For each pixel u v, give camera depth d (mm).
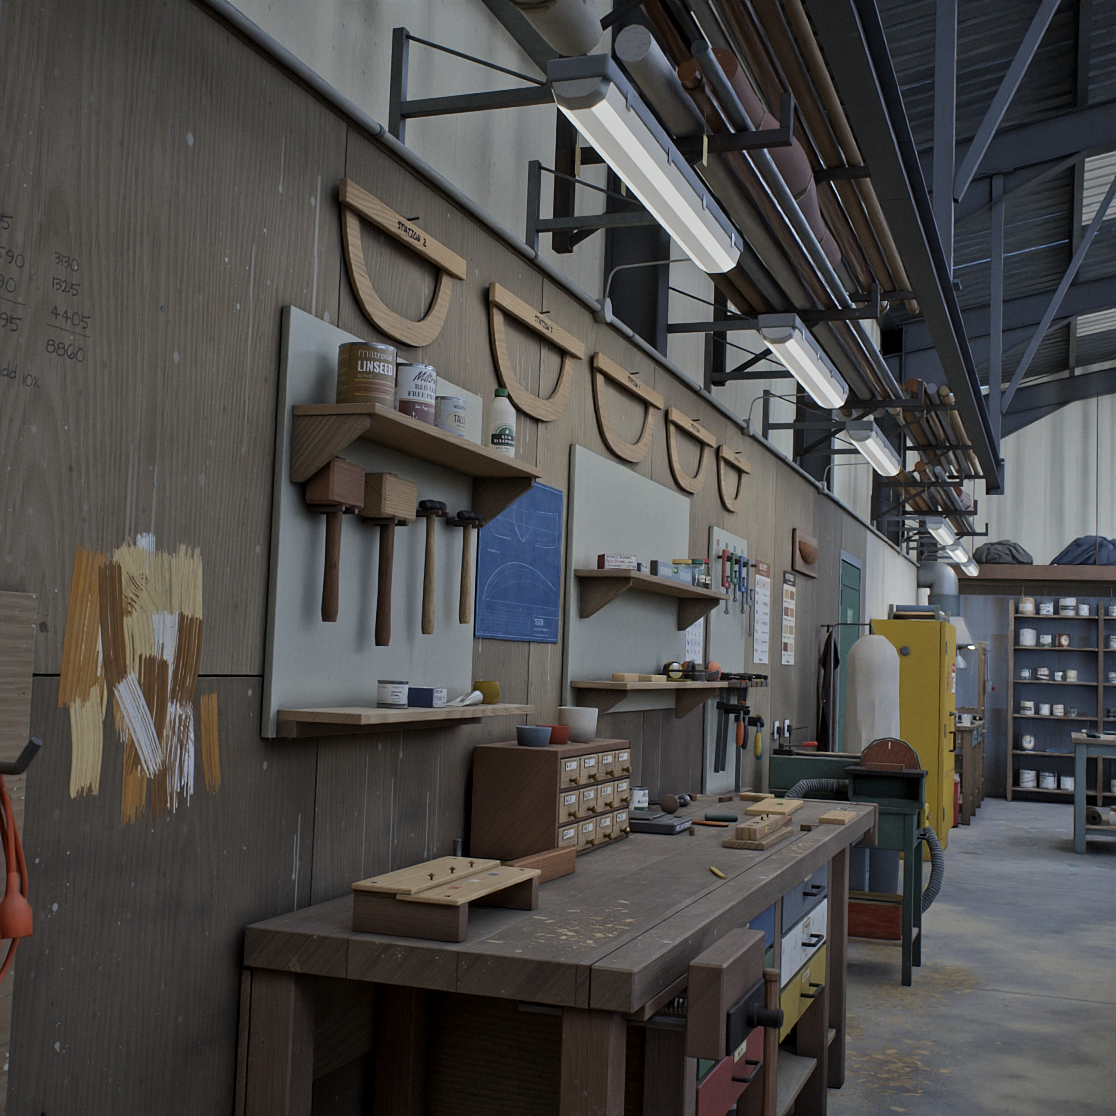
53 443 1977
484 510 3314
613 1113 2215
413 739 3090
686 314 6224
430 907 2355
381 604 2795
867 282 7590
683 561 4844
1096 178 10094
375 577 2864
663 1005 2338
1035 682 15349
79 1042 2042
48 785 1974
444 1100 2898
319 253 2677
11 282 1895
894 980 6200
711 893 2940
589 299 4122
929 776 10199
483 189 4035
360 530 2800
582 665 4111
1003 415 16153
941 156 4712
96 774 2070
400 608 2974
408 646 3012
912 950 6522
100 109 2066
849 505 11051
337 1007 2722
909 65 7852
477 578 3408
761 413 7779
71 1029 2025
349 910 2595
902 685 10315
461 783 3341
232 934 2418
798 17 4538
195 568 2302
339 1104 2787
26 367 1924
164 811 2231
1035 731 15685
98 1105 2084
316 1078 2647
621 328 4437
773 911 3435
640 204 3846
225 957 2398
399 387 2752
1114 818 11057
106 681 2090
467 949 2287
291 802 2600
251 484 2461
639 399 4711
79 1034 2042
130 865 2150
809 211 4973
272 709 2494
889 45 7605
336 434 2515
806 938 3891
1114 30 7790
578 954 2279
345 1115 2811
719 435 5816
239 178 2415
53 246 1973
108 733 2097
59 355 1985
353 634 2777
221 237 2366
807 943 3815
